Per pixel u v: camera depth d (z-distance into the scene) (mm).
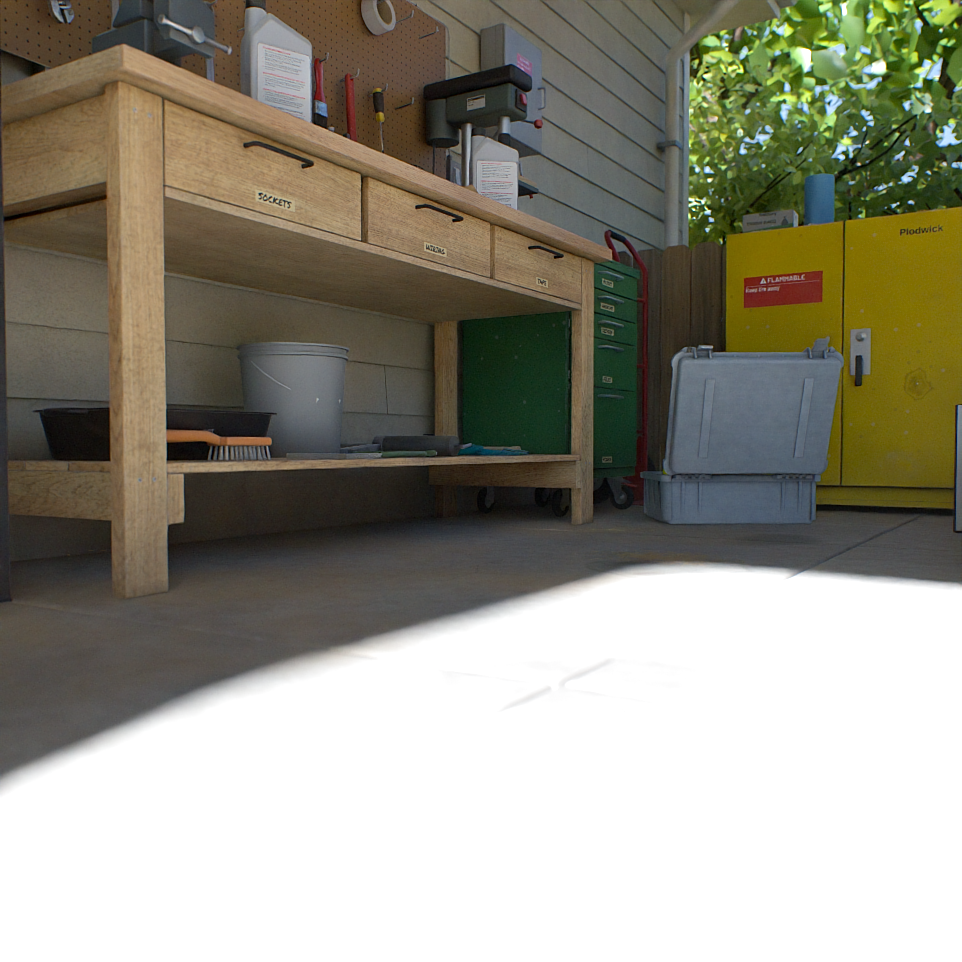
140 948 487
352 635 1289
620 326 3572
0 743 823
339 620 1400
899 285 3451
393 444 2708
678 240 5554
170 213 1770
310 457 2183
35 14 2051
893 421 3475
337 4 2882
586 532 2806
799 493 3069
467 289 2637
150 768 759
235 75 2539
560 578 1838
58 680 1044
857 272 3526
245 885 557
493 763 770
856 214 6295
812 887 554
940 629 1326
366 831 635
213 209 1741
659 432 4545
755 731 855
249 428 2104
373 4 2926
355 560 2130
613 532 2805
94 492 1772
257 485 2751
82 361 2232
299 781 729
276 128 1804
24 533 2141
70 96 1637
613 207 4768
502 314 3142
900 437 3464
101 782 728
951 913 523
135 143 1593
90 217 1800
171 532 2491
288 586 1738
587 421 3094
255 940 495
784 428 2938
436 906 531
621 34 4815
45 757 786
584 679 1046
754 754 791
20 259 2100
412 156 3220
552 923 512
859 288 3524
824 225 3584
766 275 3705
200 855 616
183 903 535
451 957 478
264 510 2776
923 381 3418
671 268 4484
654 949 486
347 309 3043
